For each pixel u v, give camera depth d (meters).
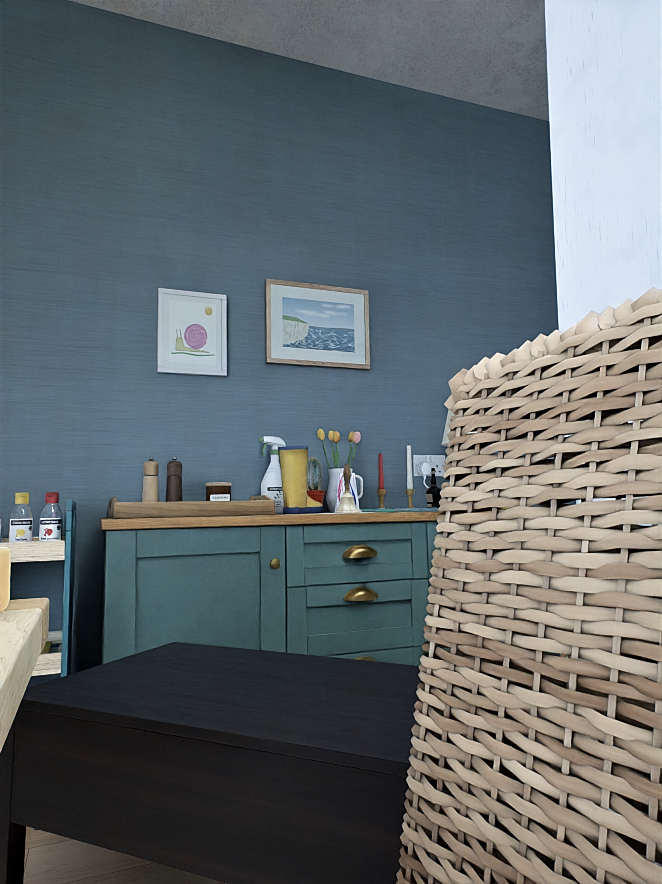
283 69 2.467
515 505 0.356
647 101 0.743
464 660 0.361
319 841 0.903
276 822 0.936
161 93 2.283
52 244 2.095
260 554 1.792
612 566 0.279
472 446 0.448
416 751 0.385
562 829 0.276
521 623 0.326
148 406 2.149
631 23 0.771
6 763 1.186
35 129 2.116
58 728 1.142
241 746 0.970
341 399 2.407
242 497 2.231
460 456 0.415
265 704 1.117
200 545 1.735
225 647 1.575
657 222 0.724
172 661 1.444
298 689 1.203
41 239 2.085
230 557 1.769
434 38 2.397
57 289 2.086
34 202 2.090
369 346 2.452
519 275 2.773
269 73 2.444
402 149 2.625
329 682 1.247
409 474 2.360
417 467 2.483
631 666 0.260
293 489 1.977
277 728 0.996
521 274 2.778
